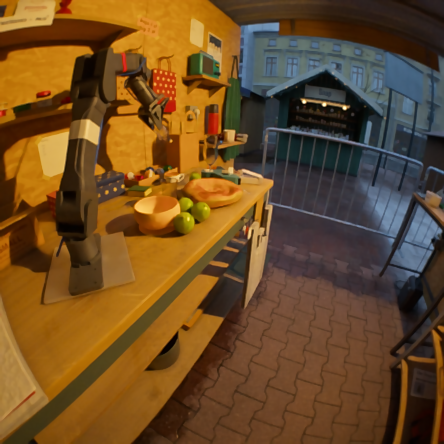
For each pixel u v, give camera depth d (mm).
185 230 495
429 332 610
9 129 384
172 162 1019
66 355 206
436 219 848
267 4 1012
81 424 301
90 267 354
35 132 480
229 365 971
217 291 1215
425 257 1821
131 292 336
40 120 481
